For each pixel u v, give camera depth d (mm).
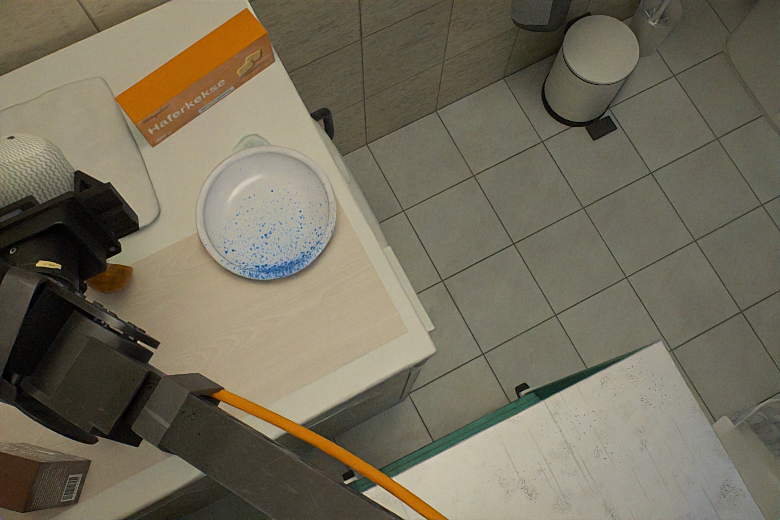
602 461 861
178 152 968
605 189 1860
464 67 1752
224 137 974
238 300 919
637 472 858
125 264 930
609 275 1805
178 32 1011
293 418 885
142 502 860
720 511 848
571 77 1711
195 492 1054
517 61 1879
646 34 1849
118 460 870
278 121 980
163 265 929
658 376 885
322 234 917
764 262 1816
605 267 1810
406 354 905
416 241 1823
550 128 1900
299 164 936
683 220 1841
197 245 936
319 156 968
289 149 926
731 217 1844
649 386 882
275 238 929
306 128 978
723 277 1806
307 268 929
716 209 1849
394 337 909
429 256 1814
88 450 873
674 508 848
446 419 1718
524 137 1893
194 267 928
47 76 993
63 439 876
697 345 1765
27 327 475
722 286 1800
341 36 1357
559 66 1743
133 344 463
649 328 1774
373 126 1804
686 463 861
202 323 911
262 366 899
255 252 924
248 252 924
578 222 1838
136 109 900
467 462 859
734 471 859
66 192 566
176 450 419
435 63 1655
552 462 860
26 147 592
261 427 882
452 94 1866
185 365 898
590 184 1863
